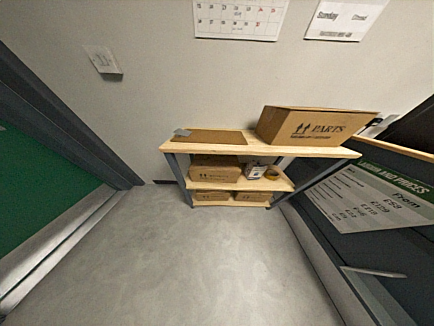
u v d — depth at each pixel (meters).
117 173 0.962
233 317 0.481
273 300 0.526
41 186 0.596
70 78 0.451
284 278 0.593
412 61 0.401
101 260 0.629
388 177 0.372
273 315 0.489
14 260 0.525
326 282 0.558
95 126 0.632
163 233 0.765
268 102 0.519
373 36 0.355
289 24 0.337
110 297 0.516
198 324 0.463
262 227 0.826
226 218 0.878
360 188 0.442
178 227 0.804
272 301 0.524
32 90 0.452
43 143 0.586
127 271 0.594
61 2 0.310
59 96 0.507
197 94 0.494
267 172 0.712
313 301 0.528
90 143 0.683
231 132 0.545
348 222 0.475
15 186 0.518
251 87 0.471
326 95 0.493
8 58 0.384
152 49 0.383
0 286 0.493
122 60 0.406
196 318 0.476
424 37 0.355
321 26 0.338
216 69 0.424
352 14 0.320
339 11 0.316
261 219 0.882
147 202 0.981
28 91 0.455
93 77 0.448
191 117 0.583
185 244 0.713
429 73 0.428
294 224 0.793
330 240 0.551
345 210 0.488
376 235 0.399
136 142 0.727
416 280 0.317
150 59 0.403
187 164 0.916
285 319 0.482
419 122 0.393
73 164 0.726
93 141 0.673
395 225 0.353
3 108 0.447
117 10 0.320
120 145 0.750
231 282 0.573
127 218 0.848
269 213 0.931
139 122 0.609
